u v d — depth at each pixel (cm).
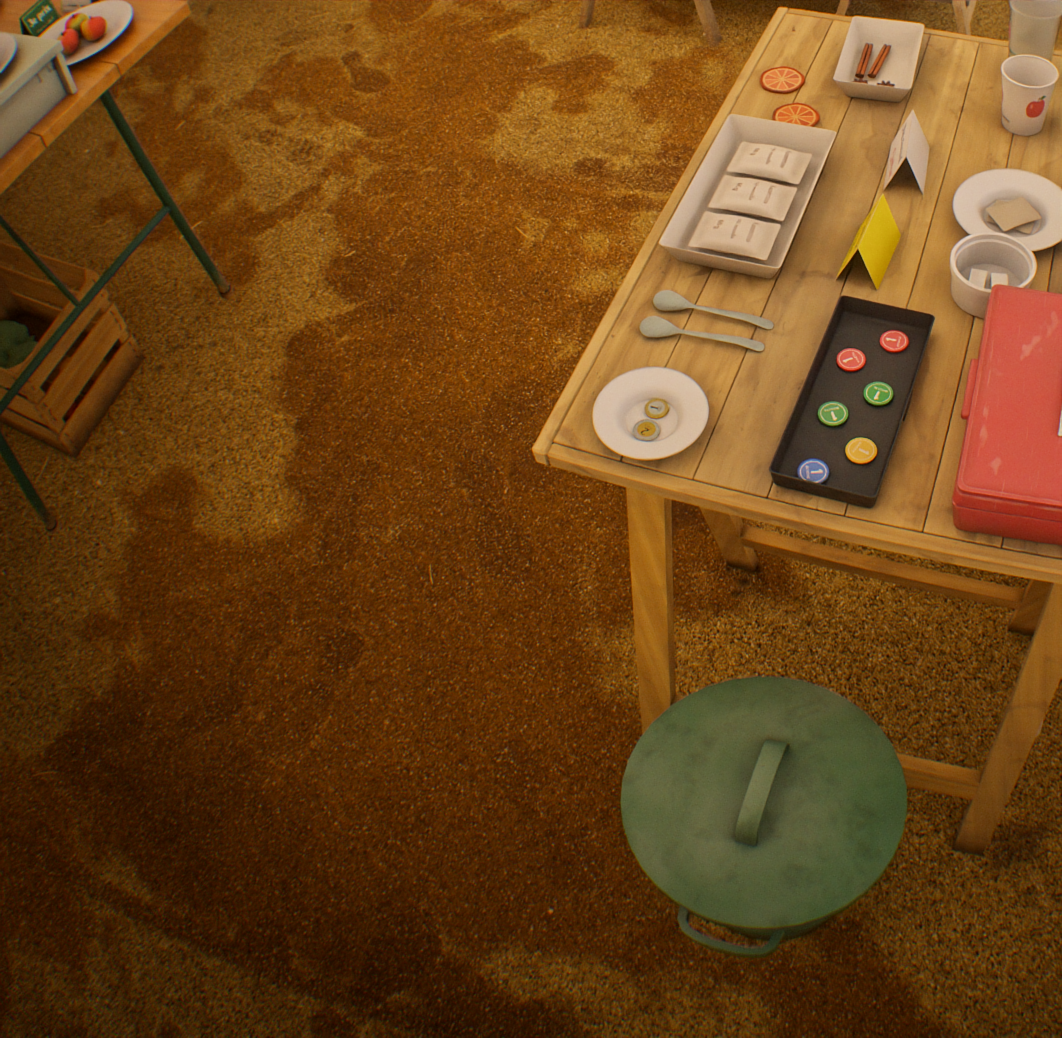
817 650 157.7
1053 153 129.9
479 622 160.2
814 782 100.7
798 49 147.5
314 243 228.9
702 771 101.7
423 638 157.1
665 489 94.5
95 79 148.0
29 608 151.4
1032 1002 111.7
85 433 181.9
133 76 286.0
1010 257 112.9
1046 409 90.8
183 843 123.3
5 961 99.3
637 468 95.8
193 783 131.7
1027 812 135.0
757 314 110.4
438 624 159.4
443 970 114.2
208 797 130.3
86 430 182.2
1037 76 132.8
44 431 175.9
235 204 239.4
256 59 289.2
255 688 146.7
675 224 116.8
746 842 94.9
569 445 97.7
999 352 95.9
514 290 218.1
